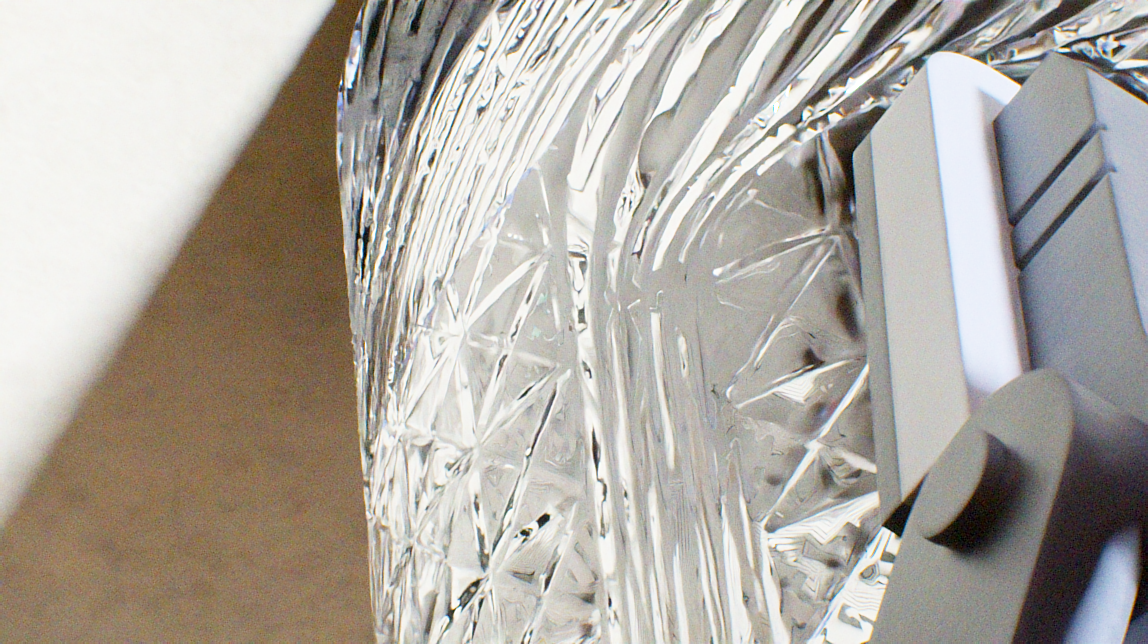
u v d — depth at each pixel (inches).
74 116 9.18
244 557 10.80
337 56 9.14
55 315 9.79
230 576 10.86
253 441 10.35
